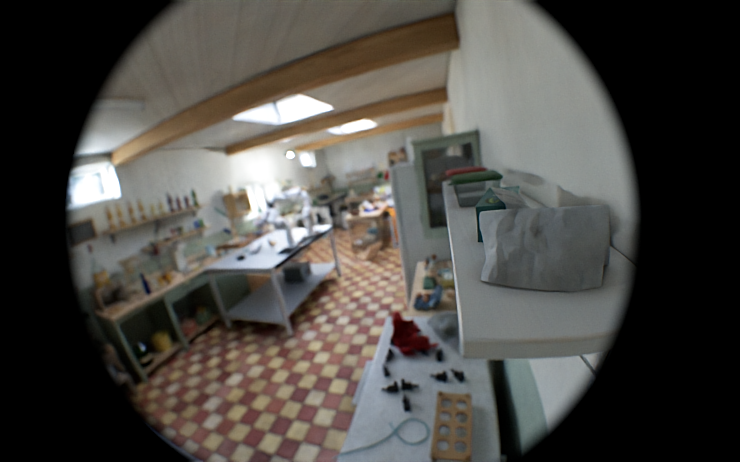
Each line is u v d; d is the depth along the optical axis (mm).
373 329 2760
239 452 1551
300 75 1717
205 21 1006
